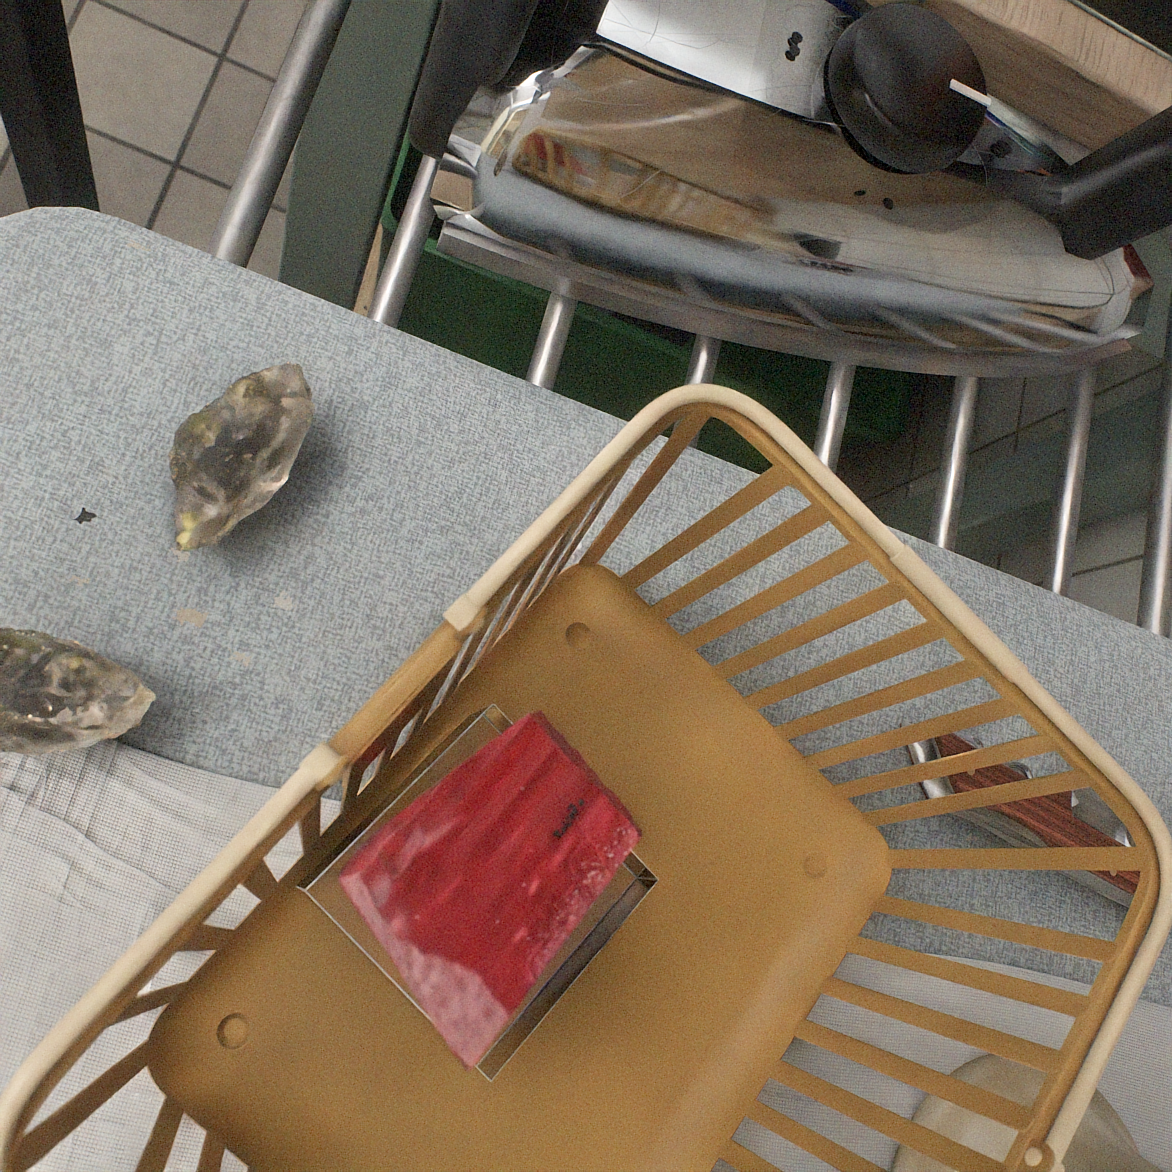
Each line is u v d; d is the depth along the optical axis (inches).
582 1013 9.27
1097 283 11.62
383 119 20.12
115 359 9.22
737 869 10.07
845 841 10.45
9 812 8.24
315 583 9.44
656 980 9.56
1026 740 8.16
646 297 11.06
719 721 10.27
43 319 9.08
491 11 8.31
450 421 10.18
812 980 9.84
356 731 6.20
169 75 45.80
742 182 9.88
